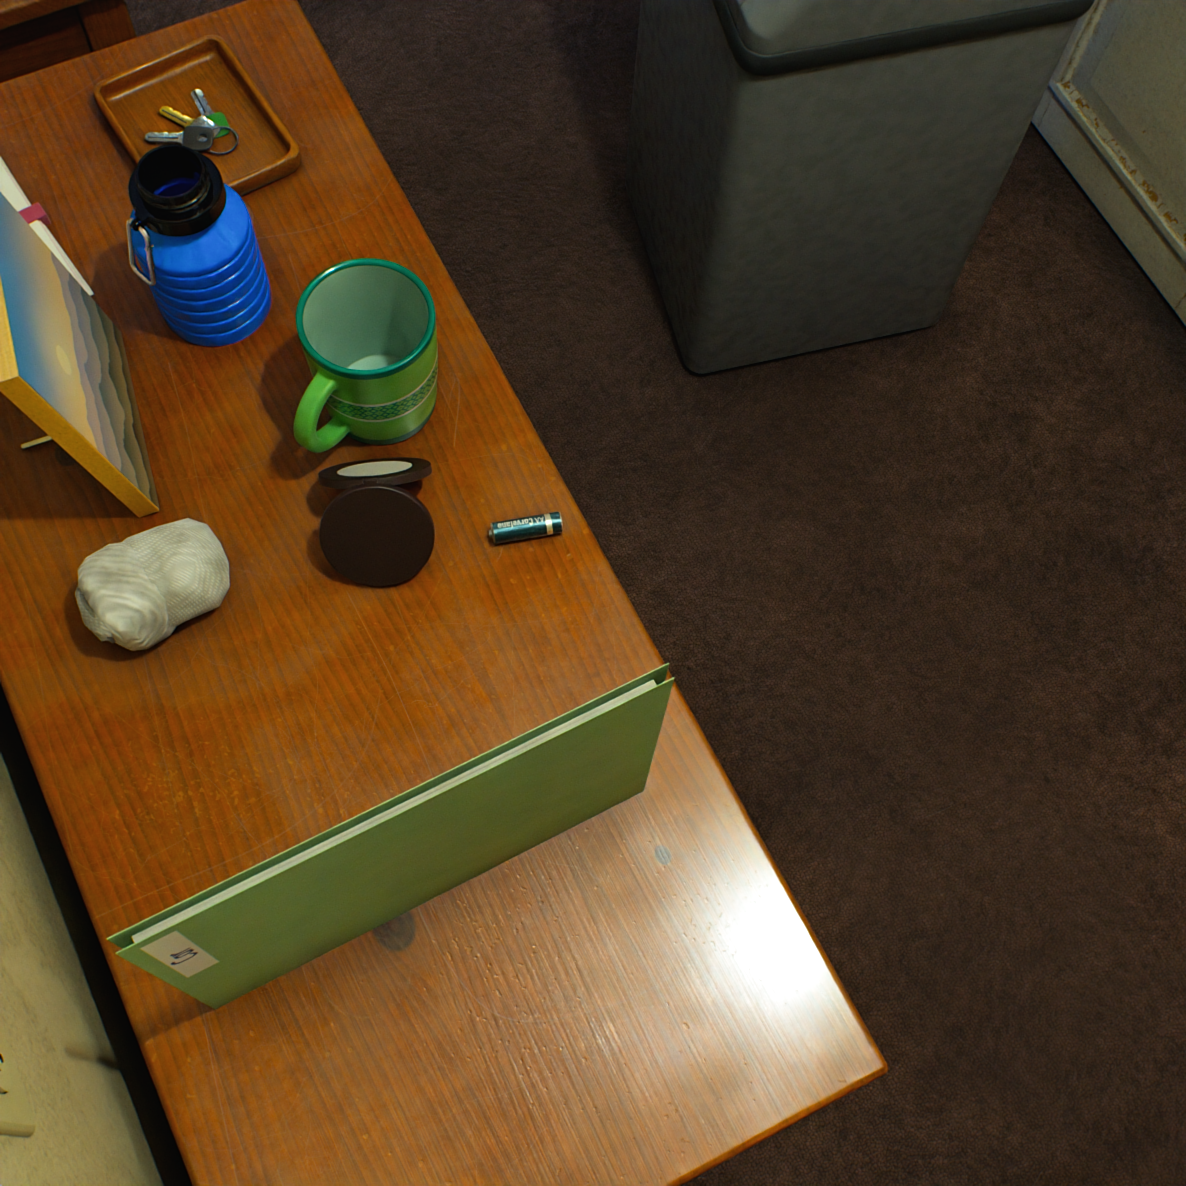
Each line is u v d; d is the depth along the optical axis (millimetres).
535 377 2010
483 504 1029
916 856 1781
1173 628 1908
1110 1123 1673
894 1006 1713
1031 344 2063
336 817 942
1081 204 2157
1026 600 1914
